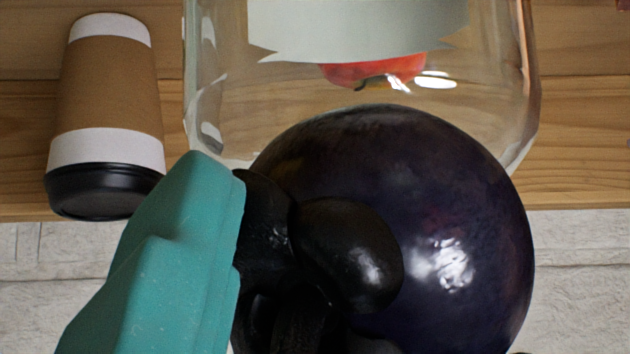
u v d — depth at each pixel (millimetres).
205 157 160
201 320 136
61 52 584
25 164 600
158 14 545
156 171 514
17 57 588
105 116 508
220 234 150
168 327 131
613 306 626
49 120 611
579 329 620
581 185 628
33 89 616
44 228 611
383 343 166
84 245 609
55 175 504
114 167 499
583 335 619
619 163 635
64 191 501
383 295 162
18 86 616
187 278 138
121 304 132
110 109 510
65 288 599
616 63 639
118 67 522
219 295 142
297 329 163
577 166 632
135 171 504
